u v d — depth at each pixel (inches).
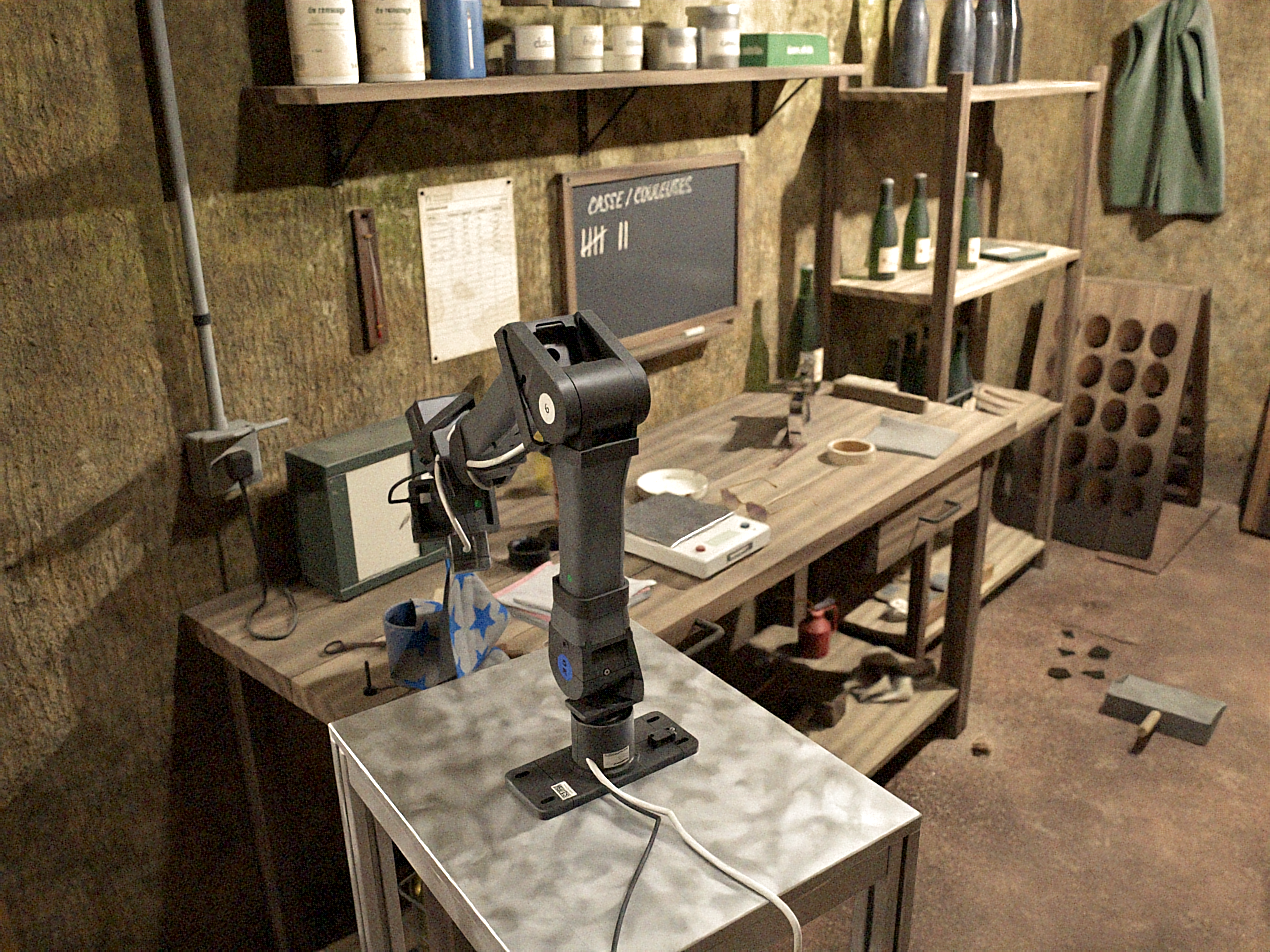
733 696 47.03
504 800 40.74
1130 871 87.33
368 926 48.00
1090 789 97.21
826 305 109.61
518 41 69.01
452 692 47.74
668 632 62.50
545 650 50.96
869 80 108.71
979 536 97.67
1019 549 134.81
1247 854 88.75
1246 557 140.34
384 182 69.33
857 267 115.13
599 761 41.11
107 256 57.53
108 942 66.52
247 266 63.71
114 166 56.76
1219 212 145.91
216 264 62.25
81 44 54.14
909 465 85.32
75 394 57.80
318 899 78.48
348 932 75.62
